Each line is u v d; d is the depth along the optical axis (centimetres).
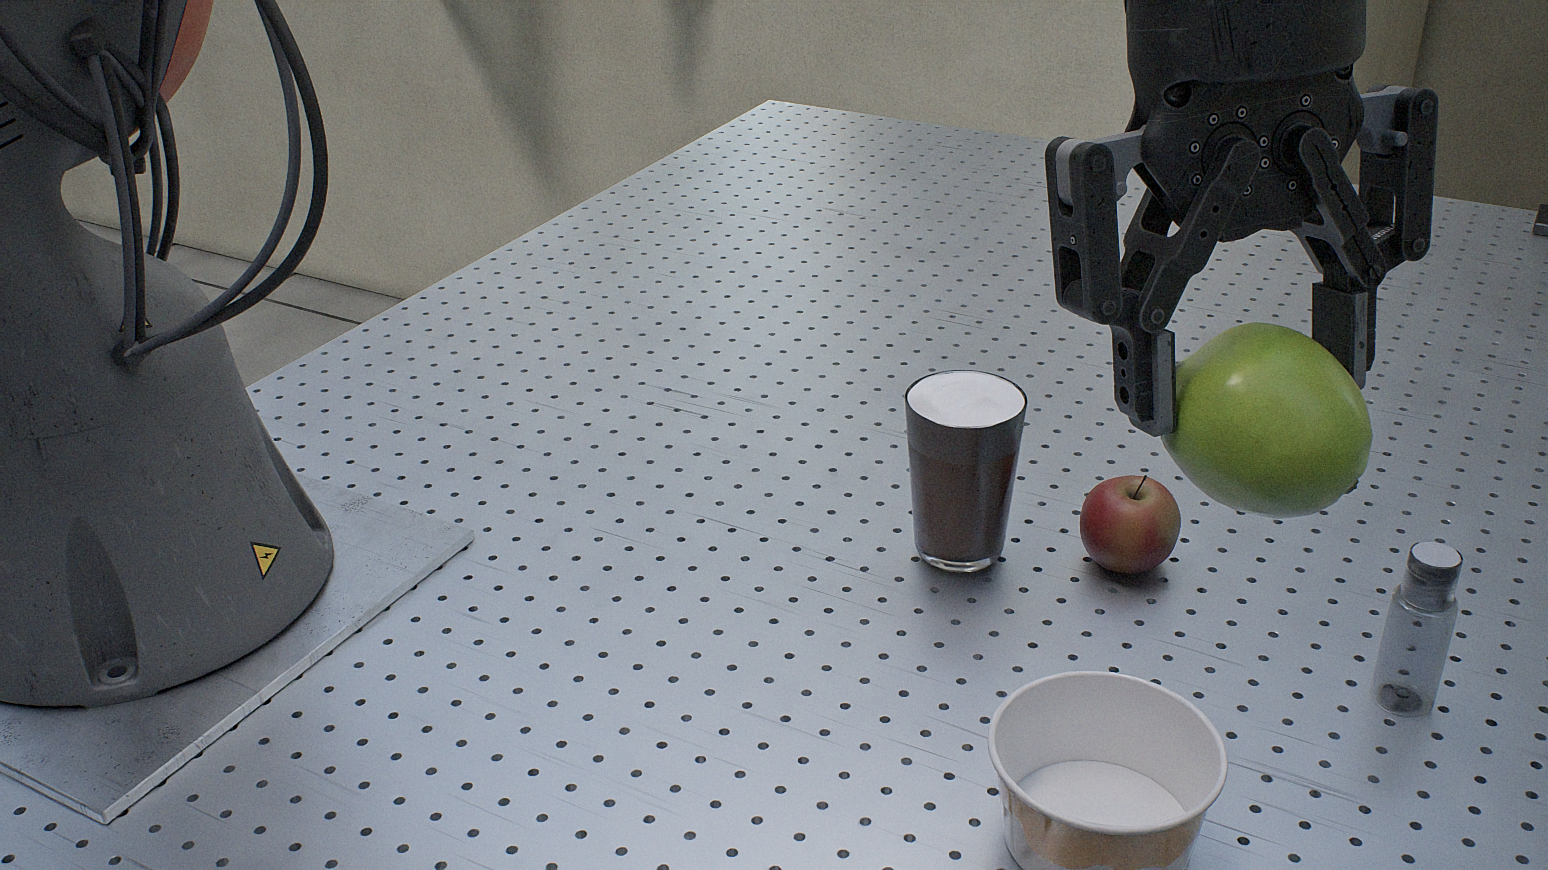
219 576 84.7
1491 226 143.0
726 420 112.1
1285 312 126.8
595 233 146.9
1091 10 239.8
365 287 360.1
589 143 304.7
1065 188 47.1
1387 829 73.5
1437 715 80.9
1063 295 49.1
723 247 142.4
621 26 287.5
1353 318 50.8
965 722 81.3
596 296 132.8
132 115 77.4
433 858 73.2
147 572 82.1
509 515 100.9
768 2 268.9
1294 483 48.4
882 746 79.7
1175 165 46.9
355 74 329.3
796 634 88.6
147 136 78.8
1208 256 47.6
